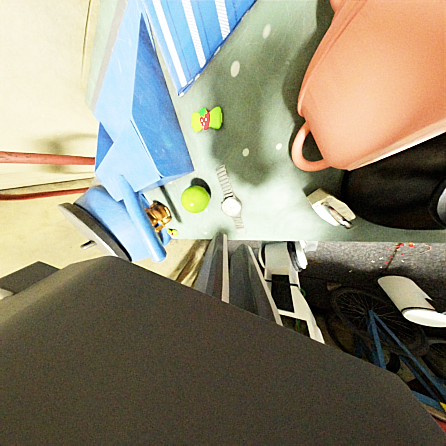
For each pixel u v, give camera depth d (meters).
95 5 0.145
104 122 0.247
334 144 0.074
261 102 0.124
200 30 0.112
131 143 0.140
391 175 0.094
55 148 0.347
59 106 0.241
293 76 0.105
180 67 0.133
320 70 0.067
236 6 0.096
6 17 0.131
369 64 0.052
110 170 0.199
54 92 0.215
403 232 0.128
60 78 0.199
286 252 0.462
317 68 0.067
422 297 0.716
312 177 0.139
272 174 0.156
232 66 0.119
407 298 0.742
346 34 0.055
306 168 0.114
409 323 0.790
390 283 0.842
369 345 1.080
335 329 1.185
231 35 0.109
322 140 0.082
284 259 0.449
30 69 0.176
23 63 0.168
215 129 0.159
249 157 0.158
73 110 0.259
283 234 0.199
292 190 0.156
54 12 0.139
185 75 0.135
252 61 0.112
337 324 1.265
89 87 0.218
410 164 0.086
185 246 1.240
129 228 0.391
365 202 0.115
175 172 0.170
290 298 0.377
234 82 0.125
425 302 0.694
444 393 0.557
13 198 0.386
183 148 0.184
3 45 0.148
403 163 0.088
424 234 0.122
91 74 0.201
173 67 0.134
